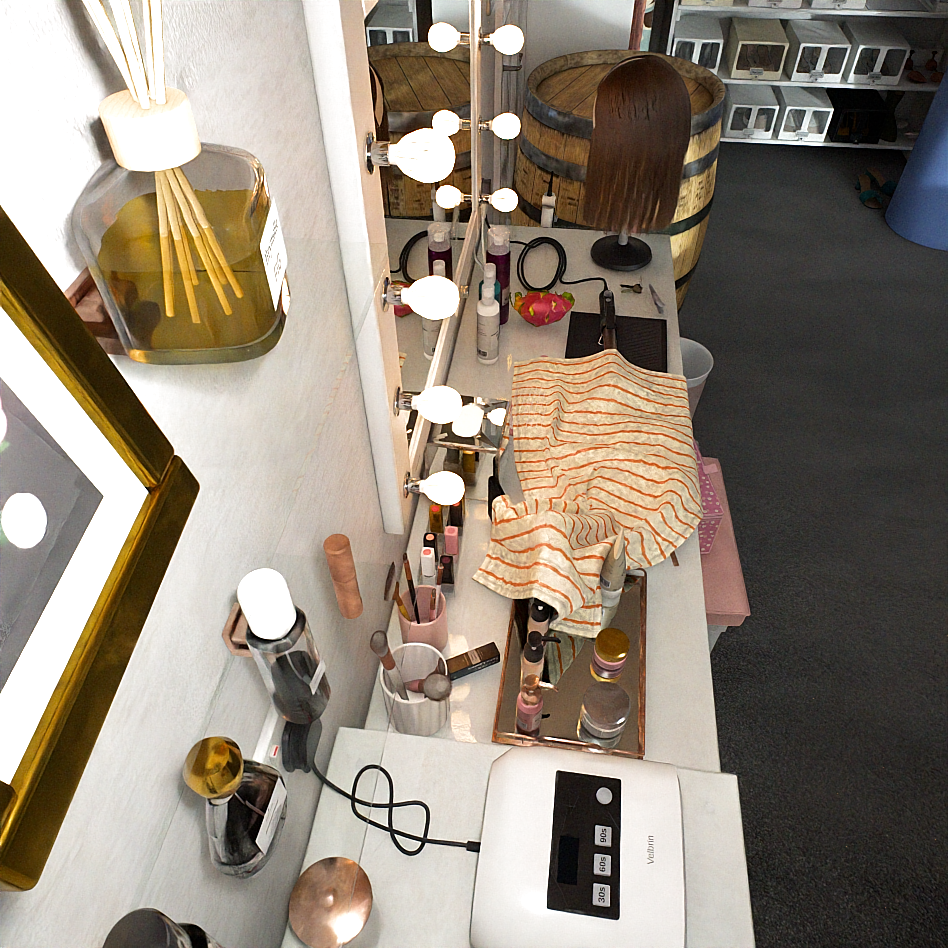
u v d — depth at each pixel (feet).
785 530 7.265
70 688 0.636
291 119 1.904
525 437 4.534
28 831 0.576
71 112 1.073
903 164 12.584
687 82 7.771
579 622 3.647
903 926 4.979
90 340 0.702
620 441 4.474
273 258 1.020
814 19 11.900
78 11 1.069
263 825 1.360
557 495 4.175
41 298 0.647
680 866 2.239
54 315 0.660
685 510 4.155
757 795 5.560
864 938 4.933
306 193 2.060
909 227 10.827
